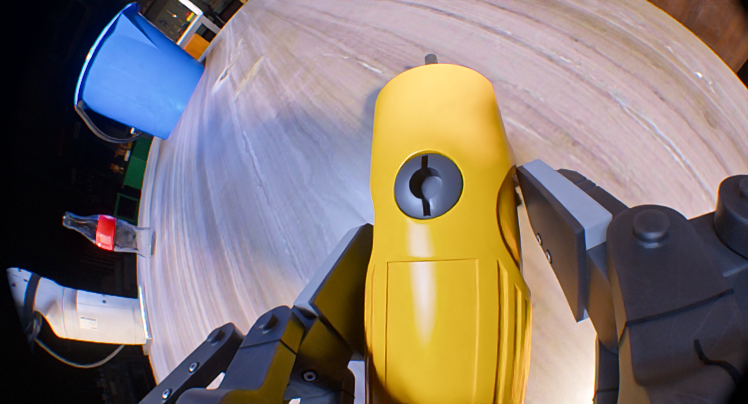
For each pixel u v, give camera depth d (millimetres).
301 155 123
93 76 138
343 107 121
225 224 141
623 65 64
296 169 122
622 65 65
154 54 244
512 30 93
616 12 68
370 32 135
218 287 129
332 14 169
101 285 1779
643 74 59
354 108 117
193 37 880
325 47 151
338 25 156
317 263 99
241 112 180
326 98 129
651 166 53
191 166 212
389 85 59
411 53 113
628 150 59
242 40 289
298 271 103
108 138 241
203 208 166
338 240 98
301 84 147
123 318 174
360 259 62
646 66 58
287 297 101
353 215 99
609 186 61
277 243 113
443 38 108
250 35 275
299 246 106
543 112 78
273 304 104
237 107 189
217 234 144
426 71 53
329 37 155
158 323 189
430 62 76
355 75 125
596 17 74
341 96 124
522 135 79
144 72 237
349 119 116
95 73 139
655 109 54
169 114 328
